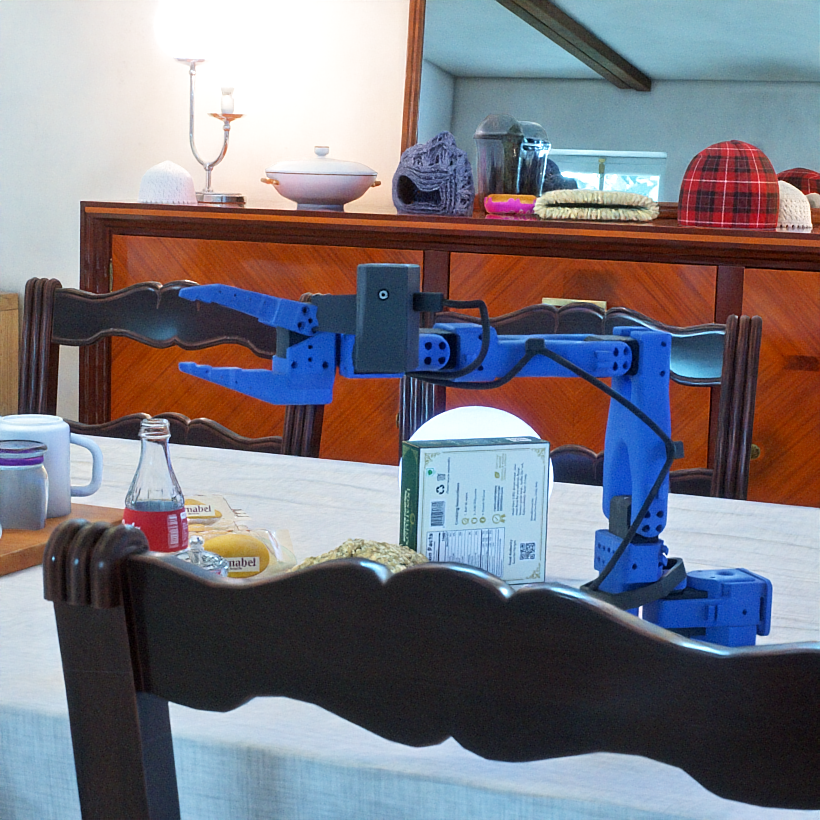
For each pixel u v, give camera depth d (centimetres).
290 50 397.9
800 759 84.0
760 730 84.1
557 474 243.4
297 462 220.5
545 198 339.0
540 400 336.5
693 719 85.0
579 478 243.0
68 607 98.8
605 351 129.5
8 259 431.0
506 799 109.2
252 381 124.2
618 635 85.0
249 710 130.1
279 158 401.7
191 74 384.4
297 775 114.5
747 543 190.8
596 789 111.1
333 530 194.0
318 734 122.8
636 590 133.3
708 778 85.6
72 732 101.1
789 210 335.9
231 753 116.0
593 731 86.9
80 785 101.8
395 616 89.4
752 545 190.2
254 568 160.3
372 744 120.7
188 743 117.1
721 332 239.2
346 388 351.0
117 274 367.3
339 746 118.0
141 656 98.6
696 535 193.5
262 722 125.8
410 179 352.0
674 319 325.4
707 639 137.3
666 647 84.4
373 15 389.8
